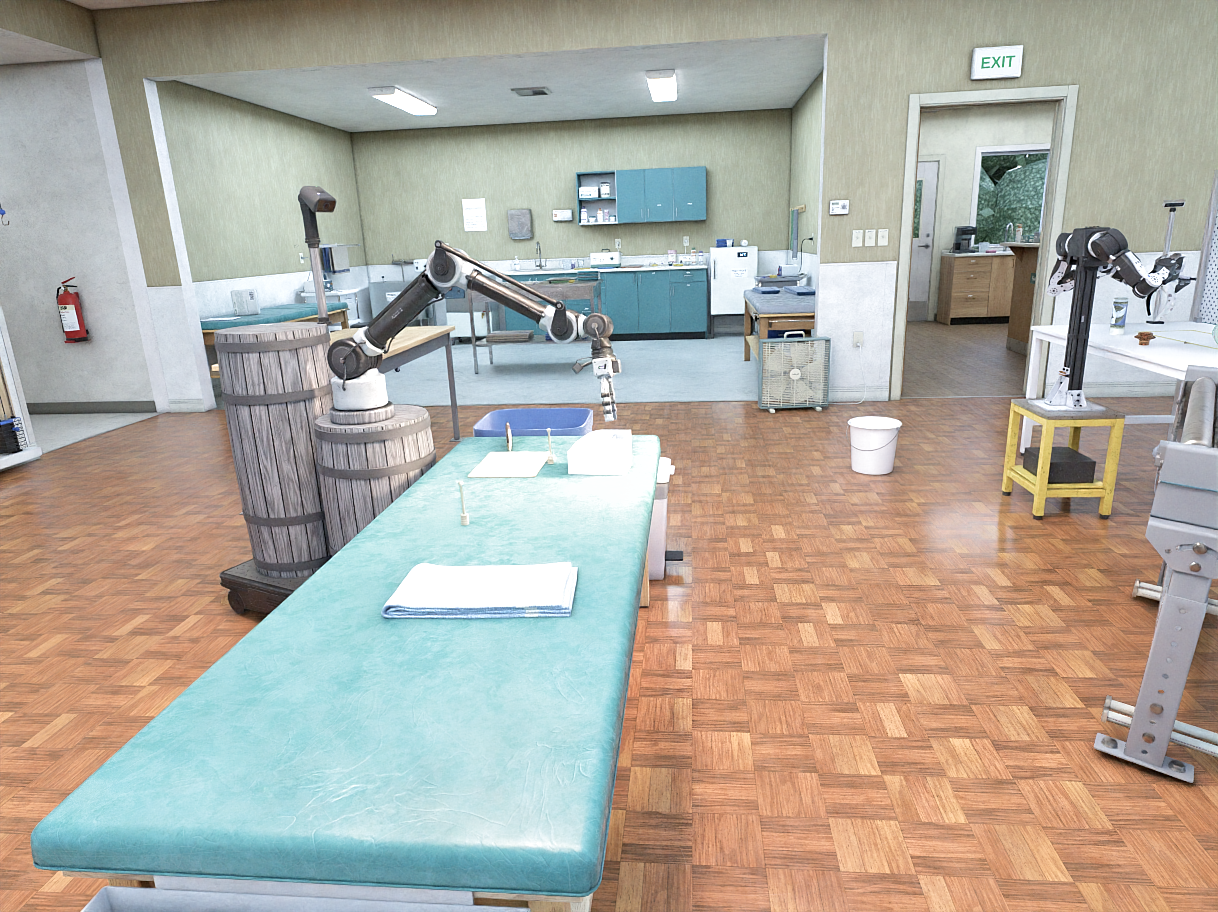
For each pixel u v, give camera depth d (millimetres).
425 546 1743
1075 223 5419
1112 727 2011
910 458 4398
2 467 4701
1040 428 4923
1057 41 5122
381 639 1340
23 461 4853
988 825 1701
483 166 9909
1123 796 1770
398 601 1419
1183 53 5071
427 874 882
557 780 978
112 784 1002
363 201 10181
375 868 887
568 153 9765
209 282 7006
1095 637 2446
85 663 2528
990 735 1999
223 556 3372
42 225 6155
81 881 1645
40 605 2965
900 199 5486
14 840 1769
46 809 1865
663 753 1979
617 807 1798
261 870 904
